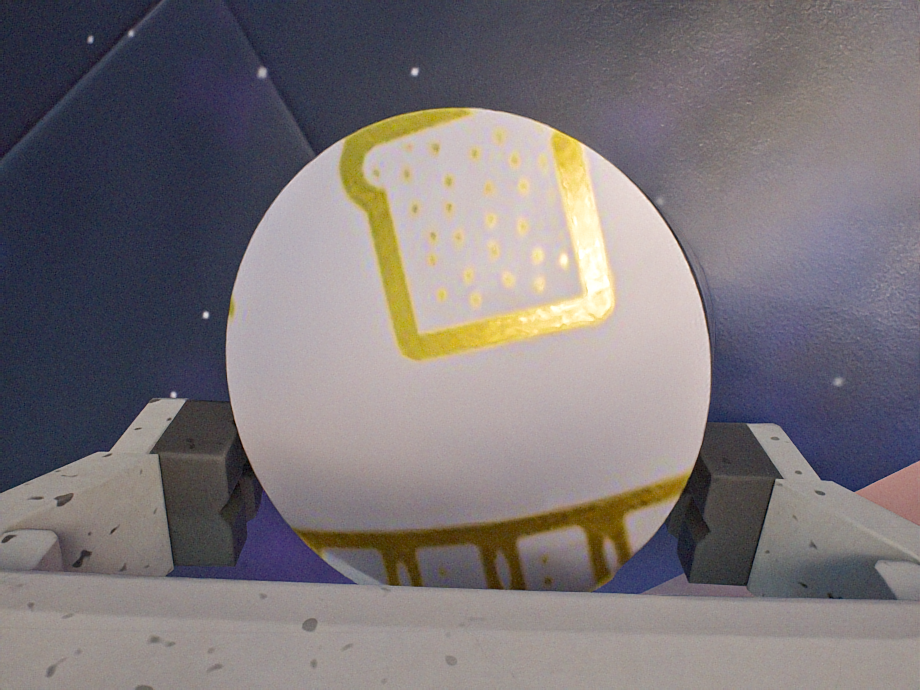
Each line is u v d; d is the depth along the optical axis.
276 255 0.093
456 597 0.061
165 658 0.053
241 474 0.106
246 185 0.150
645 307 0.080
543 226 0.082
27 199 0.168
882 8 0.113
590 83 0.127
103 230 0.162
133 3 0.155
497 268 0.084
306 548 0.154
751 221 0.121
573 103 0.128
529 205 0.082
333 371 0.092
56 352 0.170
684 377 0.079
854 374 0.119
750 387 0.124
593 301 0.081
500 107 0.132
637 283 0.080
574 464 0.084
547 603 0.061
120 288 0.162
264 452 0.096
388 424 0.090
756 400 0.124
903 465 0.118
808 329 0.120
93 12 0.158
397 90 0.138
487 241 0.084
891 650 0.057
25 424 0.175
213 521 0.097
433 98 0.136
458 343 0.087
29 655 0.052
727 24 0.120
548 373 0.084
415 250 0.087
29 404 0.174
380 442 0.091
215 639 0.055
